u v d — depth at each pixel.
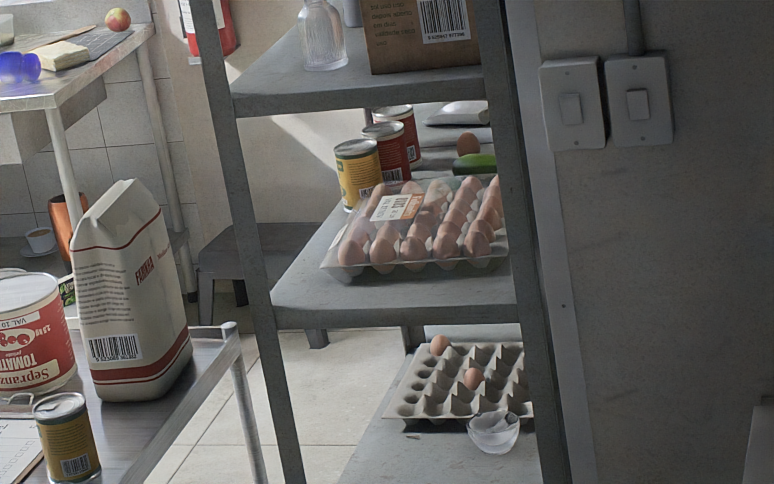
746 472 2.078
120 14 4.878
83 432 2.334
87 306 2.527
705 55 2.159
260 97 2.442
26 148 4.524
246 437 2.756
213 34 2.427
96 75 4.604
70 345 2.707
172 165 5.133
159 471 4.196
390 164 2.943
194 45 4.802
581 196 2.287
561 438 2.468
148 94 4.996
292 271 2.703
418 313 2.479
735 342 2.285
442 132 3.230
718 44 2.148
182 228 5.132
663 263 2.281
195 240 5.201
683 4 2.146
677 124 2.205
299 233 4.807
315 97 2.412
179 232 5.127
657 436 2.377
